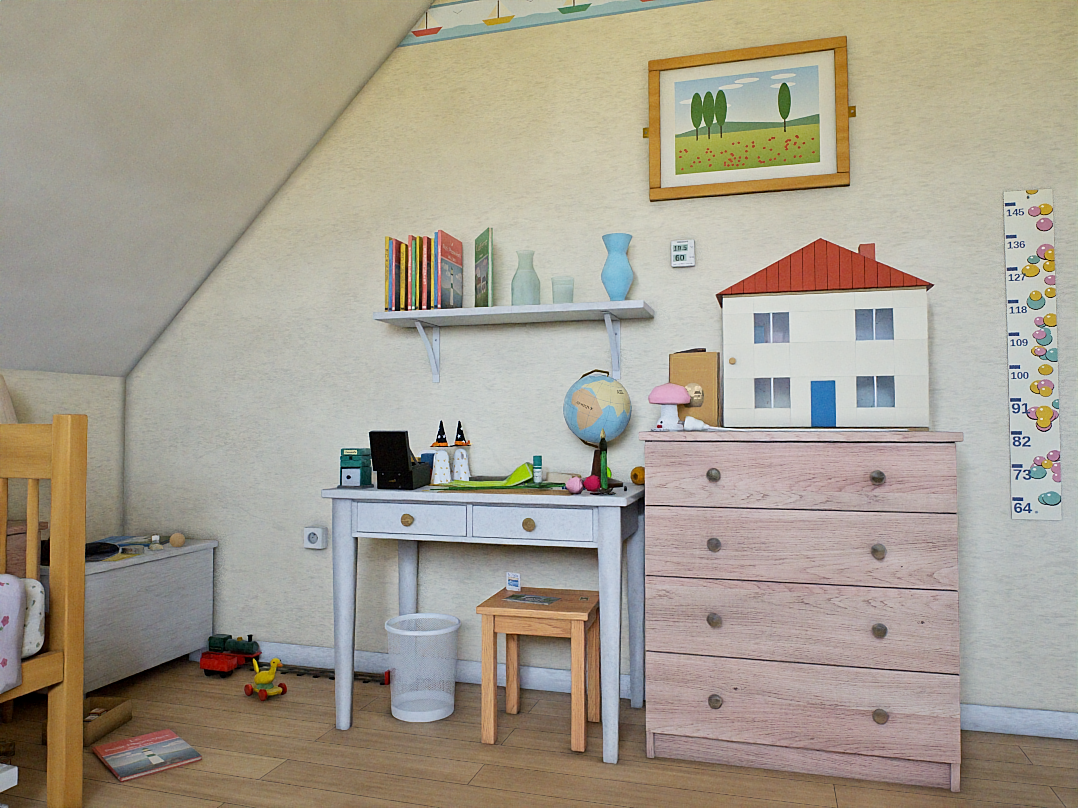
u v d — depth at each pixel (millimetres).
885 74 2268
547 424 2519
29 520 1699
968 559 2160
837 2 2313
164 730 2117
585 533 1989
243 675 2626
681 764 1935
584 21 2534
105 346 2791
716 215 2391
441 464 2349
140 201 2417
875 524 1828
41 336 2534
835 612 1845
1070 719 2067
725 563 1921
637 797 1762
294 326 2800
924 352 1951
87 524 2824
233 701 2377
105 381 2911
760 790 1793
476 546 2572
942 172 2215
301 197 2812
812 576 1863
